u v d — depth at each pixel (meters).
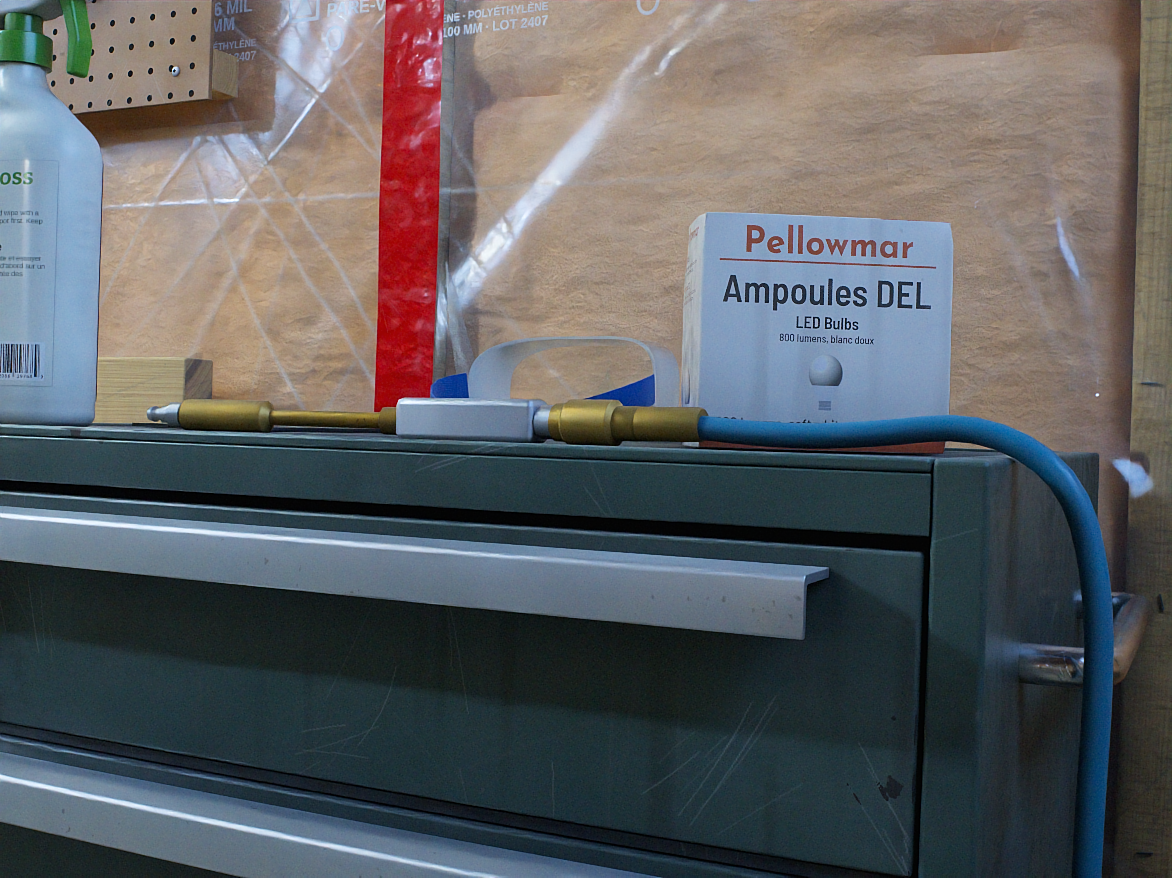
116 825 0.642
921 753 0.522
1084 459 0.814
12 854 0.720
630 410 0.637
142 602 0.679
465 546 0.573
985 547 0.502
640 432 0.632
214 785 0.659
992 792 0.532
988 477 0.502
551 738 0.579
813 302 0.672
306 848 0.593
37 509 0.707
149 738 0.677
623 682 0.565
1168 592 0.916
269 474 0.645
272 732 0.644
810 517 0.531
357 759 0.623
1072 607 0.779
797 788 0.532
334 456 0.628
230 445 0.656
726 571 0.511
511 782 0.588
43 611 0.709
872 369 0.675
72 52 0.774
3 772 0.683
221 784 0.657
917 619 0.513
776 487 0.537
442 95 1.189
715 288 0.670
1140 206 0.925
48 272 0.762
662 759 0.557
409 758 0.610
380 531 0.617
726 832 0.545
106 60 1.281
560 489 0.578
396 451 0.616
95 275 0.786
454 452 0.601
